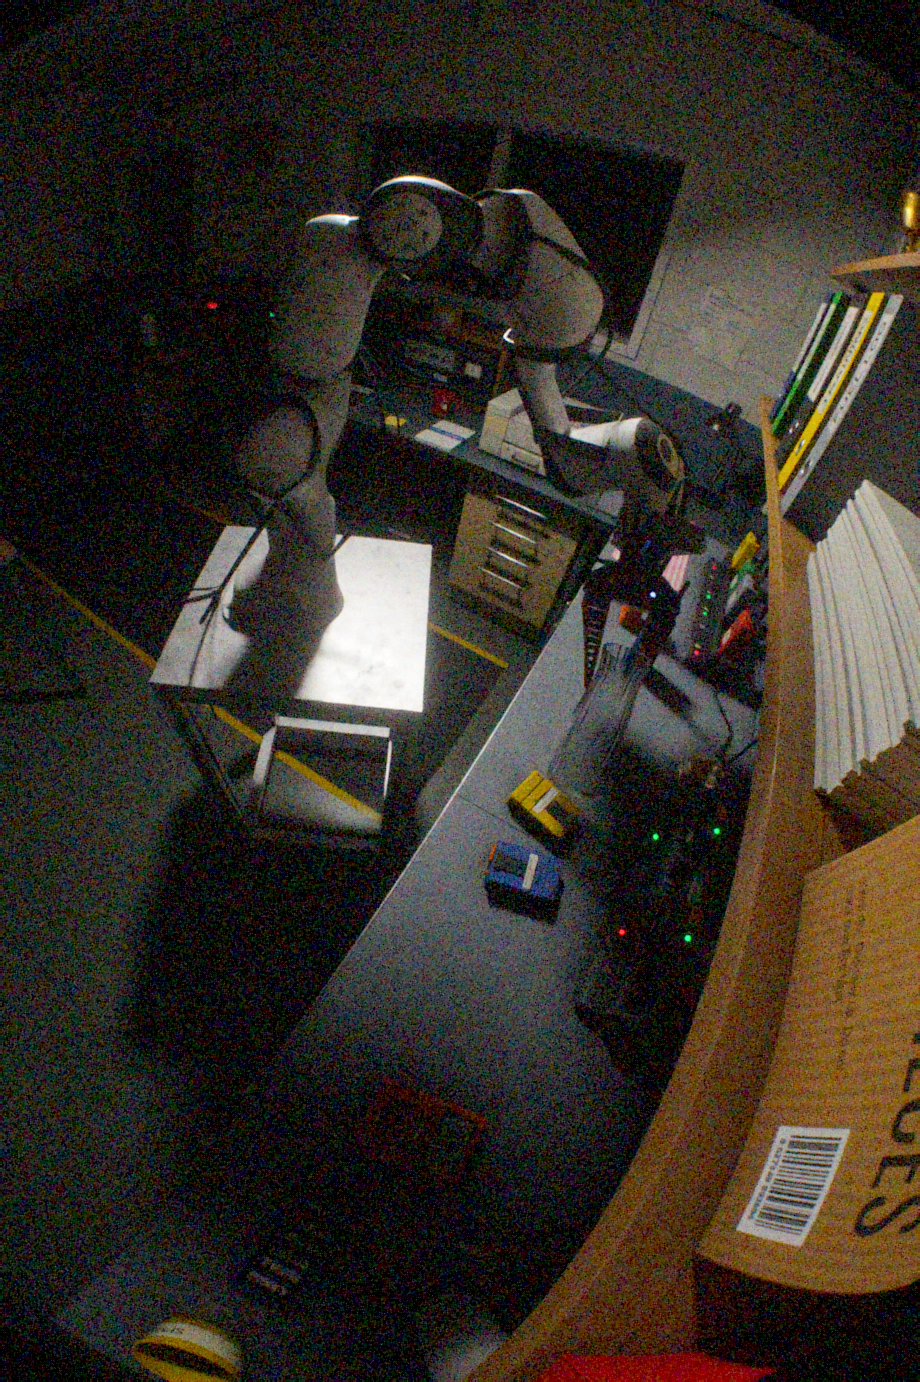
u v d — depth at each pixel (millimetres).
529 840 688
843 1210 59
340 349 492
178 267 2178
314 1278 297
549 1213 380
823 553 369
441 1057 500
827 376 444
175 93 1172
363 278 429
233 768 1628
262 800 1577
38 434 2838
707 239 1138
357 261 408
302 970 1280
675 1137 135
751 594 917
